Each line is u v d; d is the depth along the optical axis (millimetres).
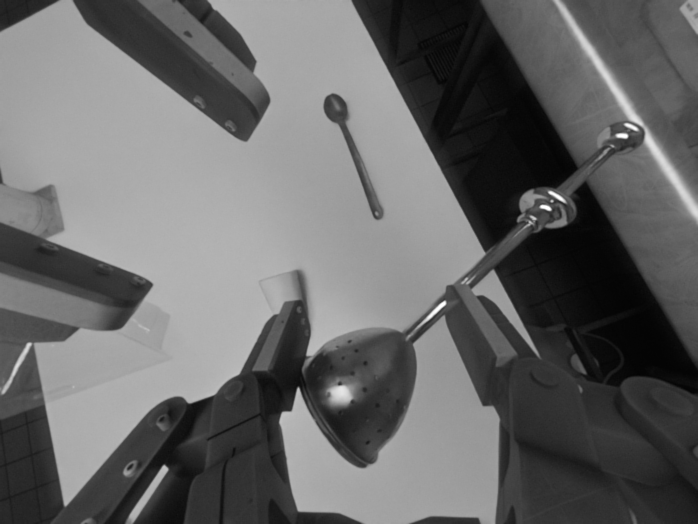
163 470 400
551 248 1076
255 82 50
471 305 80
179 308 432
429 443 360
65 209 486
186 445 60
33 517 1188
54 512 1180
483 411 358
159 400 415
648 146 237
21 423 1258
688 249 236
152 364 425
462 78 518
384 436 83
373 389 83
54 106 523
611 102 250
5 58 557
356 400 81
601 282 1037
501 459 58
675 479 50
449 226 397
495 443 351
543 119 748
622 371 988
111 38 52
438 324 380
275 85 467
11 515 1202
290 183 438
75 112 514
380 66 447
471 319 75
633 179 257
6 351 1322
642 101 239
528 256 1083
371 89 444
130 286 52
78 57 533
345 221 418
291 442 383
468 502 345
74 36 542
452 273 387
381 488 360
